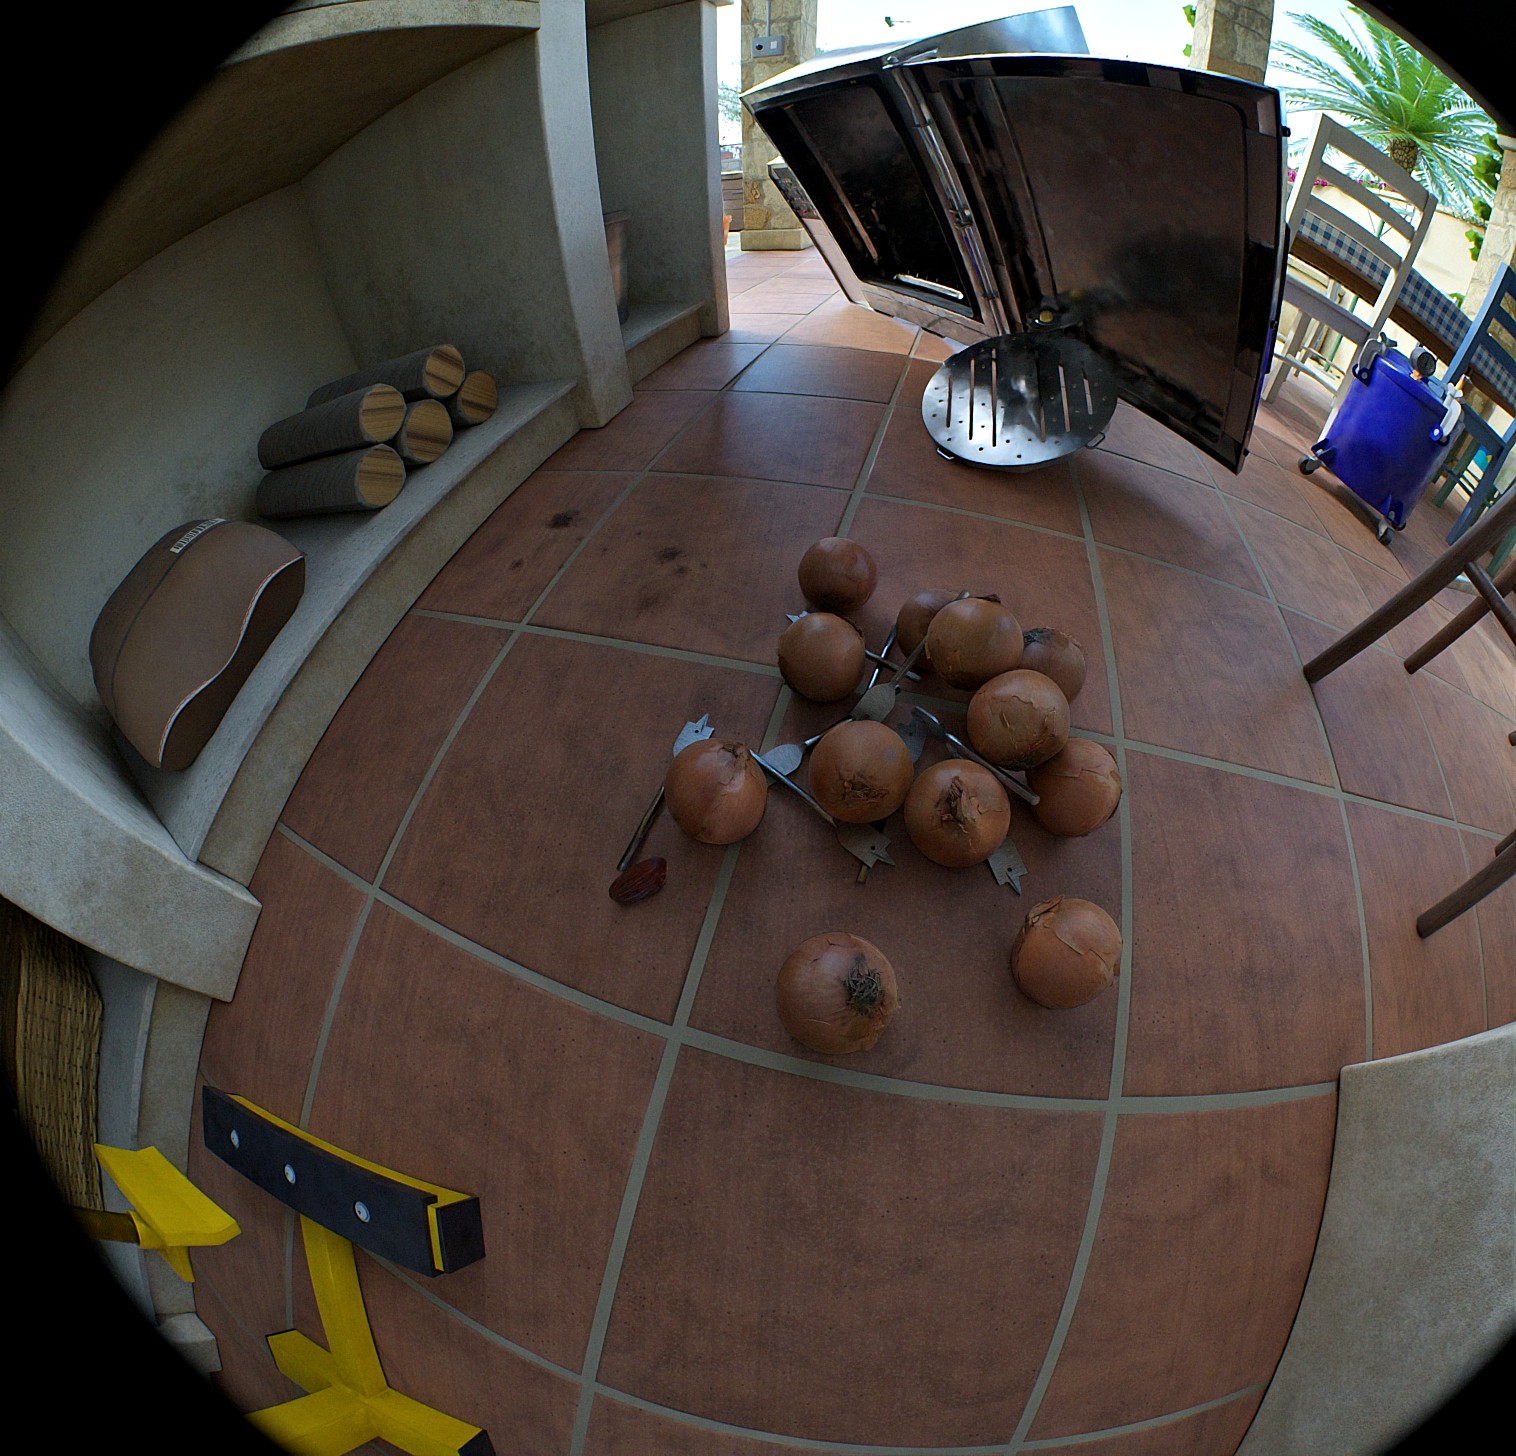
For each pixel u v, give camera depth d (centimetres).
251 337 35.2
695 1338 18.4
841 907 36.1
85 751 14.9
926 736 44.0
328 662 40.8
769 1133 27.4
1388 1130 17.7
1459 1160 9.6
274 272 31.7
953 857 33.6
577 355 63.5
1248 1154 24.1
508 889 35.2
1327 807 40.6
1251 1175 23.0
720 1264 22.0
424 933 32.4
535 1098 27.1
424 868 35.3
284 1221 14.3
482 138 30.3
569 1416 11.8
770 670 47.5
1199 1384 12.0
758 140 150.8
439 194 36.5
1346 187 36.4
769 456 68.5
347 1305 11.0
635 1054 29.7
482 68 19.7
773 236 196.6
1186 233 36.0
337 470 42.1
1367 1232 13.3
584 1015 30.8
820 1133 27.6
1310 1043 28.3
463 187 36.6
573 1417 11.9
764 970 33.5
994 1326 19.2
